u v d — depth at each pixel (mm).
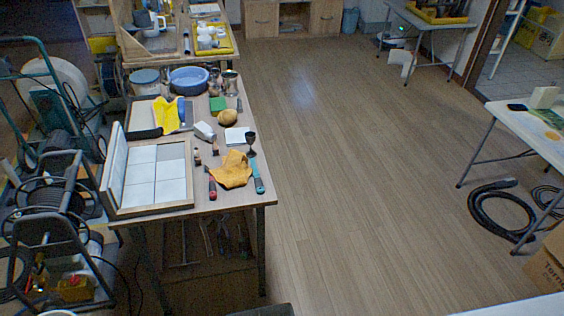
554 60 3786
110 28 3790
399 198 2169
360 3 4126
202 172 1259
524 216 2081
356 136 2634
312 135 2629
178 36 1925
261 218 1286
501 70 3547
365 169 2361
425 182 2282
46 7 4638
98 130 2609
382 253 1866
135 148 1311
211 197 1151
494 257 1860
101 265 1713
